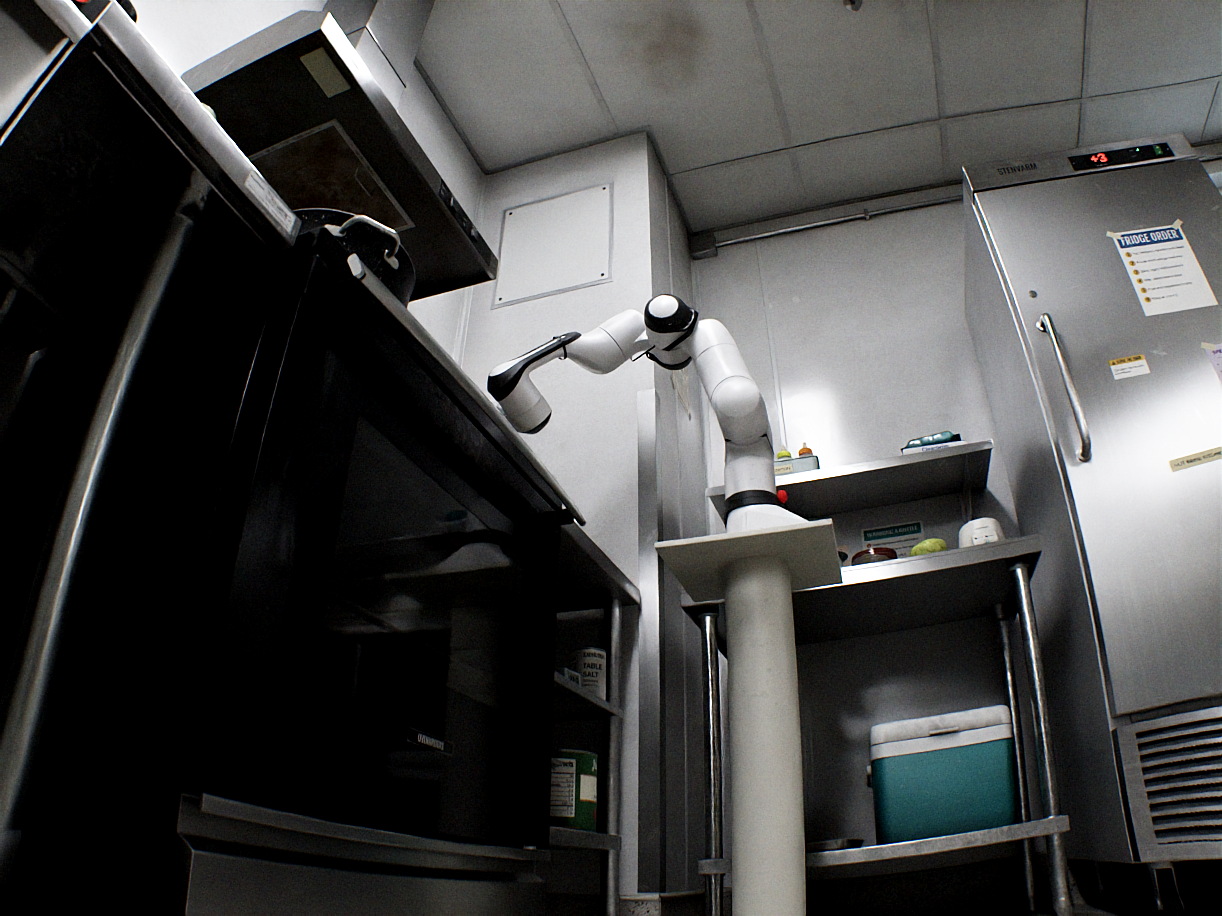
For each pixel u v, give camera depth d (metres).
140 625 0.708
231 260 0.959
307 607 0.792
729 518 1.672
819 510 2.517
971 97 2.666
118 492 0.828
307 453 0.843
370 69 1.881
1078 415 1.578
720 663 2.423
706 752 1.771
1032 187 1.988
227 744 0.636
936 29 2.428
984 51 2.483
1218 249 1.679
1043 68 2.505
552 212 2.834
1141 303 1.699
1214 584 1.329
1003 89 2.614
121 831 0.590
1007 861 1.797
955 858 1.862
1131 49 2.369
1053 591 1.825
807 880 1.982
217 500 0.757
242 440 0.788
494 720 1.120
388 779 0.851
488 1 2.433
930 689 2.148
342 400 0.922
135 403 0.902
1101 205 1.878
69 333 1.065
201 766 0.601
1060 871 1.334
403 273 1.157
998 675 2.088
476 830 1.001
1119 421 1.587
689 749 2.009
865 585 1.916
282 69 1.401
